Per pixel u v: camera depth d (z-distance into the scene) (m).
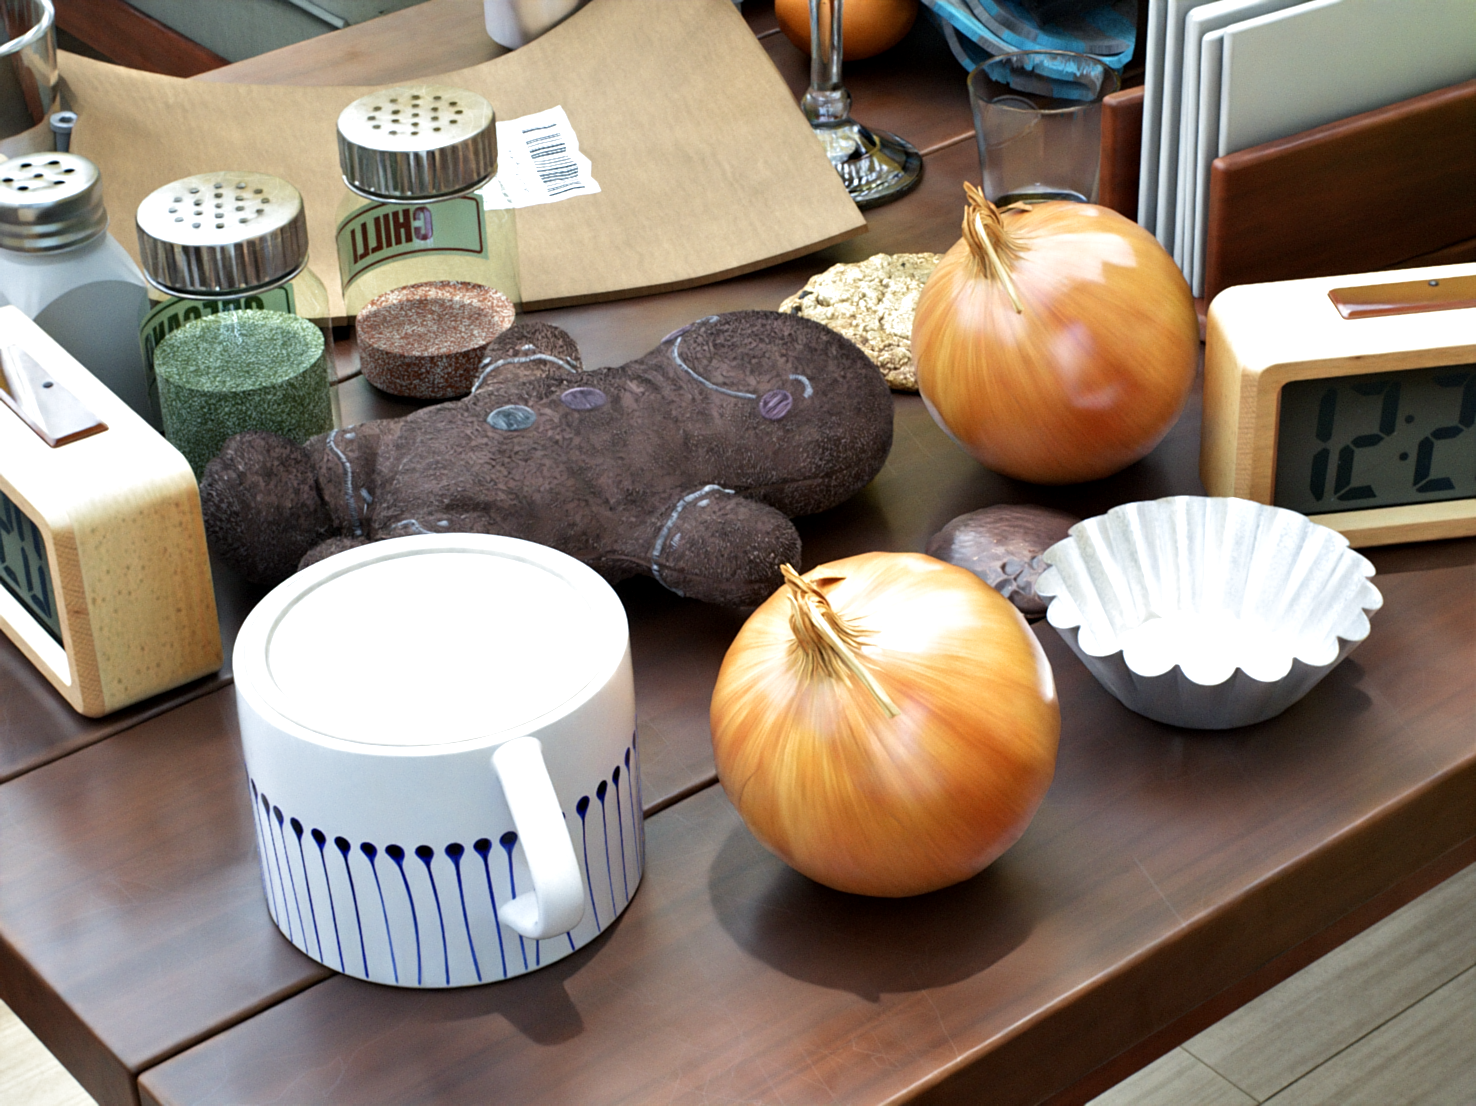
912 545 0.978
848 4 1.268
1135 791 0.866
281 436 0.958
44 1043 0.833
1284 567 0.927
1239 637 0.927
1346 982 1.941
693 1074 0.773
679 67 1.223
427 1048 0.784
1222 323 0.949
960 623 0.785
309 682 0.792
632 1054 0.780
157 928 0.829
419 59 1.319
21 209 0.994
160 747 0.899
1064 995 0.794
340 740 0.768
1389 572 0.956
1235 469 0.947
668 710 0.906
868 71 1.293
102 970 0.814
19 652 0.944
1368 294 0.945
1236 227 1.056
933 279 0.982
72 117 1.139
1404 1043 1.892
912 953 0.810
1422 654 0.918
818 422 0.961
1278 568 0.929
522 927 0.786
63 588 0.881
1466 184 1.106
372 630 0.811
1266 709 0.883
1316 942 0.972
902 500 1.002
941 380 0.970
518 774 0.766
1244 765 0.874
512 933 0.797
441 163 1.017
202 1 2.746
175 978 0.811
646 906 0.830
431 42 1.335
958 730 0.774
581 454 0.935
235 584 0.972
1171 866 0.837
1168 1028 0.937
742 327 0.992
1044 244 0.957
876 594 0.789
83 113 1.133
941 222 1.171
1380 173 1.080
